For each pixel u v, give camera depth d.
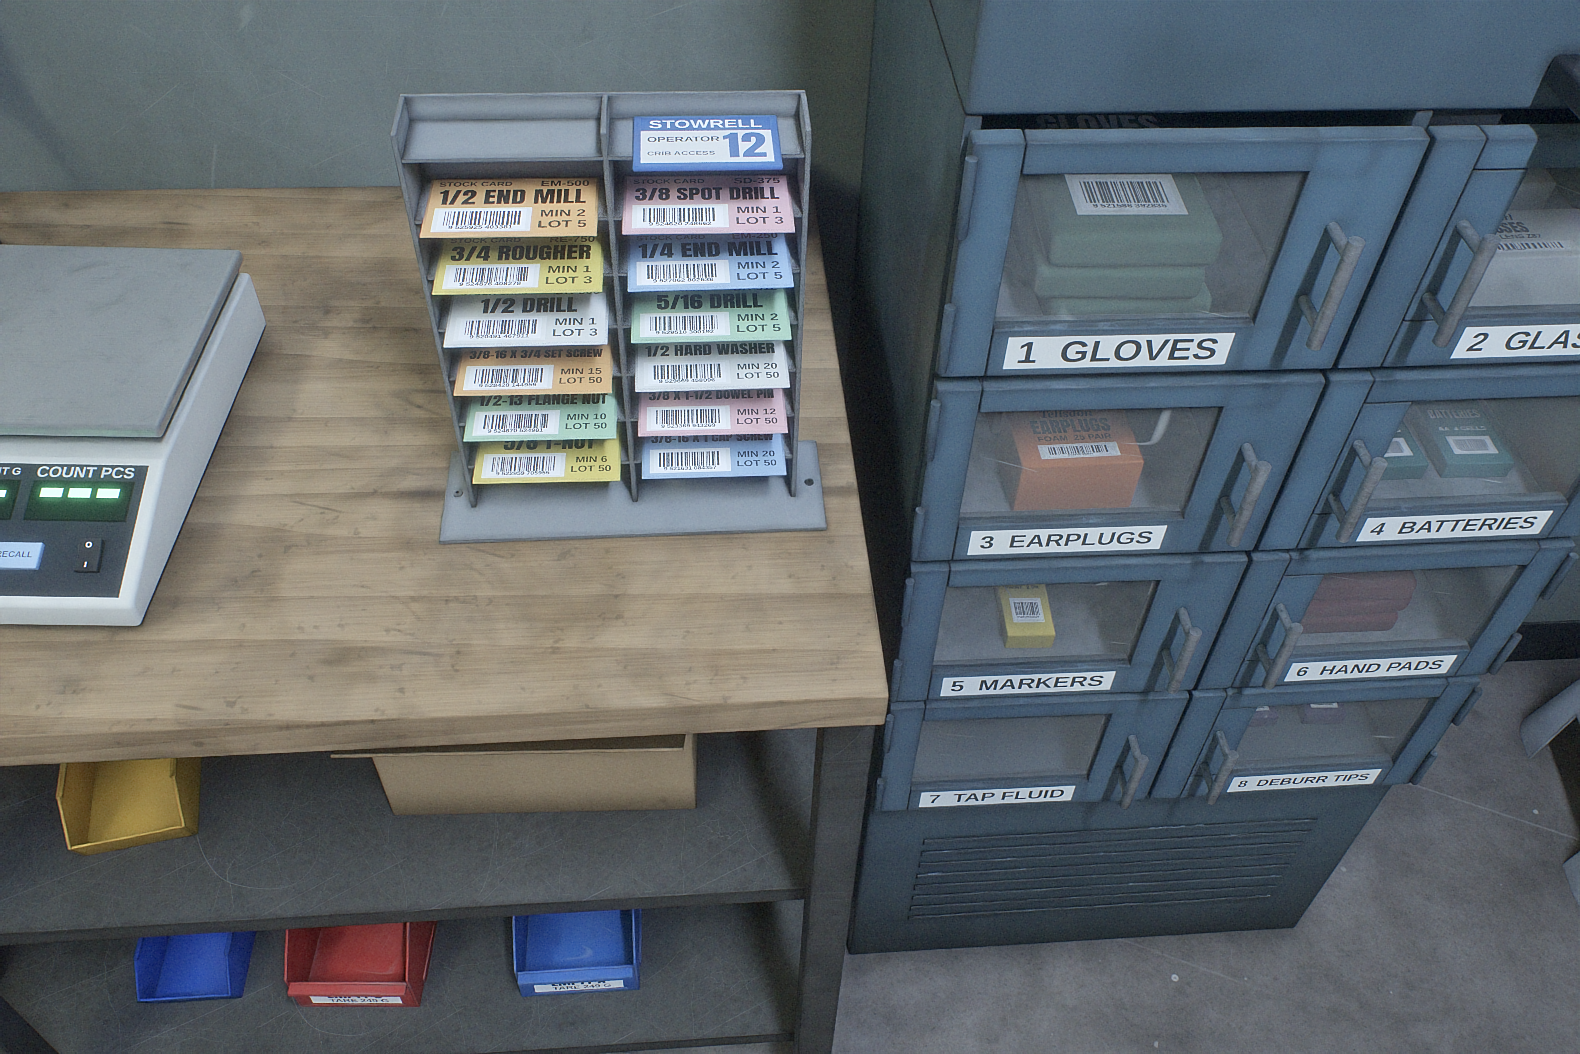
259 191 1.322
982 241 0.899
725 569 1.007
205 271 1.080
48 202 1.297
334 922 1.264
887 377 1.228
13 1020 1.338
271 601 0.971
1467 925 1.828
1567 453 1.196
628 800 1.324
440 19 1.219
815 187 1.384
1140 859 1.629
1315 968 1.778
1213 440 1.059
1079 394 1.011
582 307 0.922
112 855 1.286
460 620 0.965
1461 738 2.039
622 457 1.013
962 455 1.051
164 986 1.561
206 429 1.039
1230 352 0.990
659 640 0.959
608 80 1.277
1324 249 0.925
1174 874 1.657
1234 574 1.188
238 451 1.074
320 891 1.268
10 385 0.980
